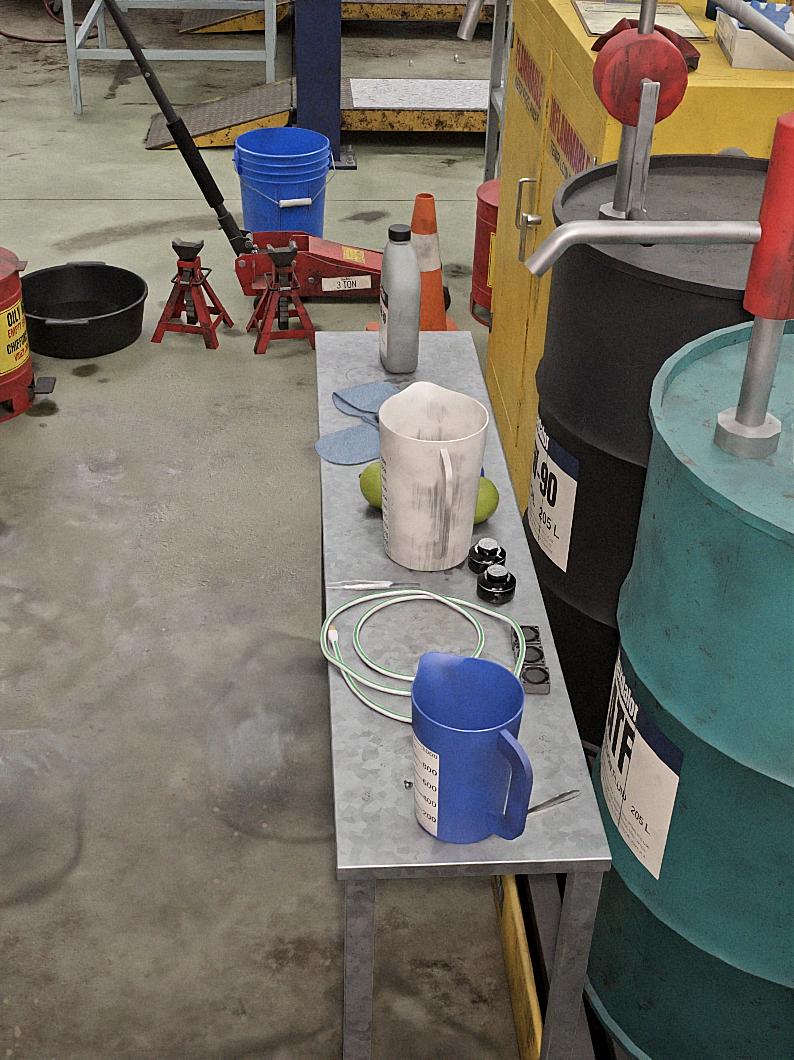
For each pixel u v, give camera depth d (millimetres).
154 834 2271
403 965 2060
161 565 2933
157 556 2962
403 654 1598
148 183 4999
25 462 3281
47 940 2078
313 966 2053
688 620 1414
